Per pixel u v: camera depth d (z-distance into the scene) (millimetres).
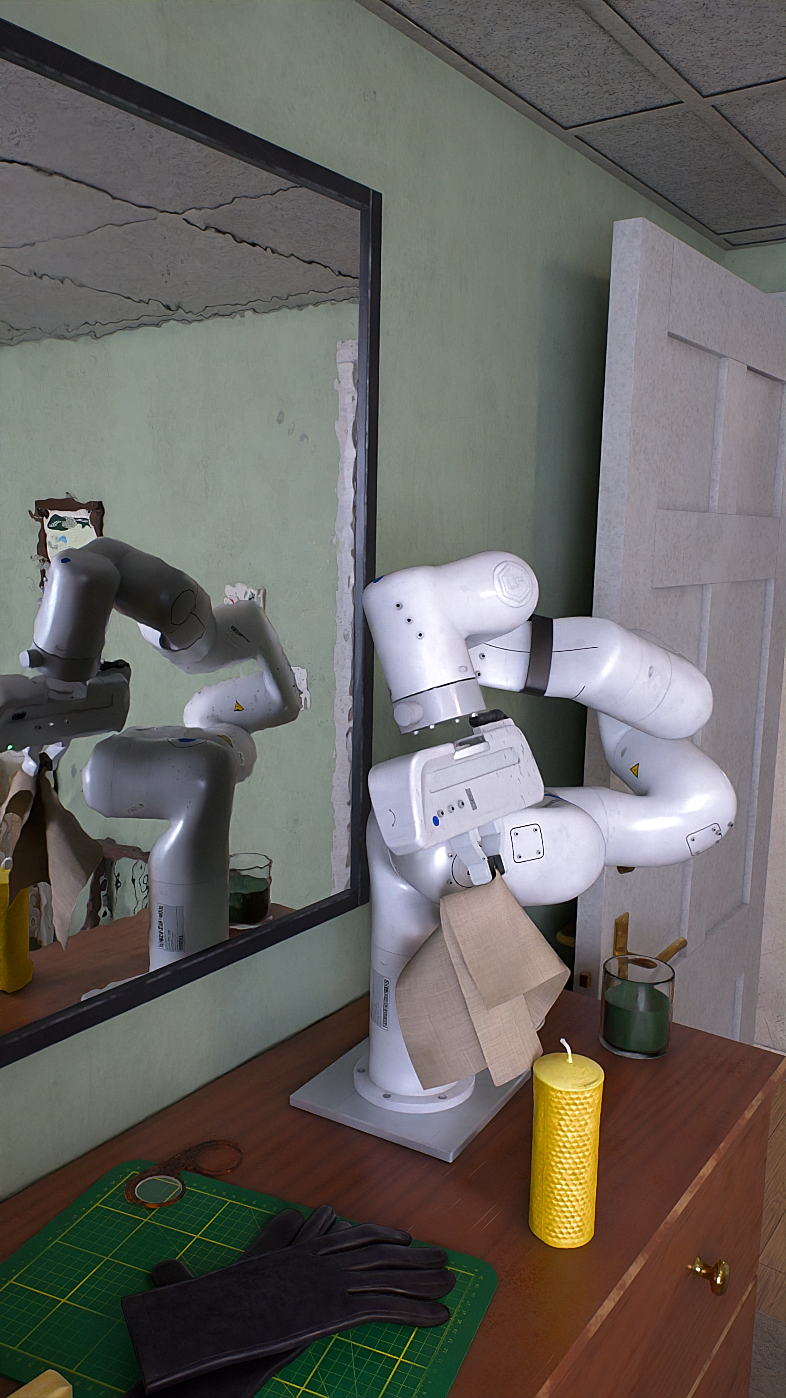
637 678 998
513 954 853
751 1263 1189
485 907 859
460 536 1391
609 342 1370
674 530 1530
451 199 1289
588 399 1645
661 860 1104
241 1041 1148
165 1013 1050
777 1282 2348
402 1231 867
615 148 1522
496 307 1399
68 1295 795
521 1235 876
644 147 1517
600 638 993
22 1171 931
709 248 1974
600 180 1595
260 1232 859
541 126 1437
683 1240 974
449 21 1157
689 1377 1036
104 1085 996
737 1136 1041
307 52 1062
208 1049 1107
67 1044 955
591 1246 865
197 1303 755
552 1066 859
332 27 1087
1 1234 865
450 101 1265
